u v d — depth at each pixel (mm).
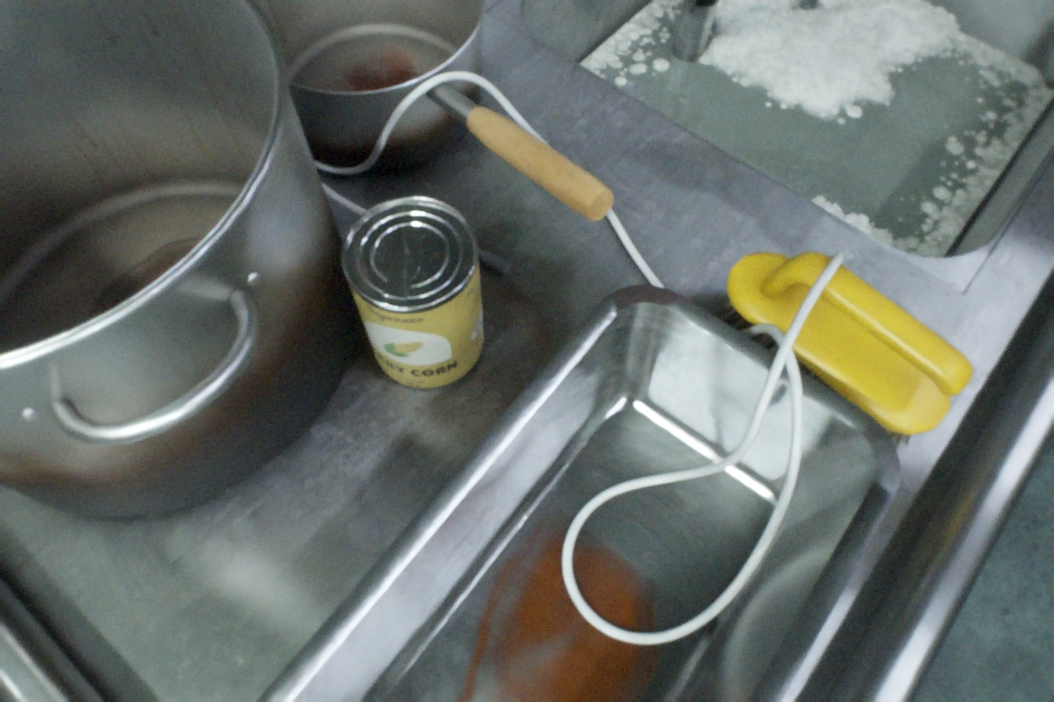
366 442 464
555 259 532
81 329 272
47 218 517
